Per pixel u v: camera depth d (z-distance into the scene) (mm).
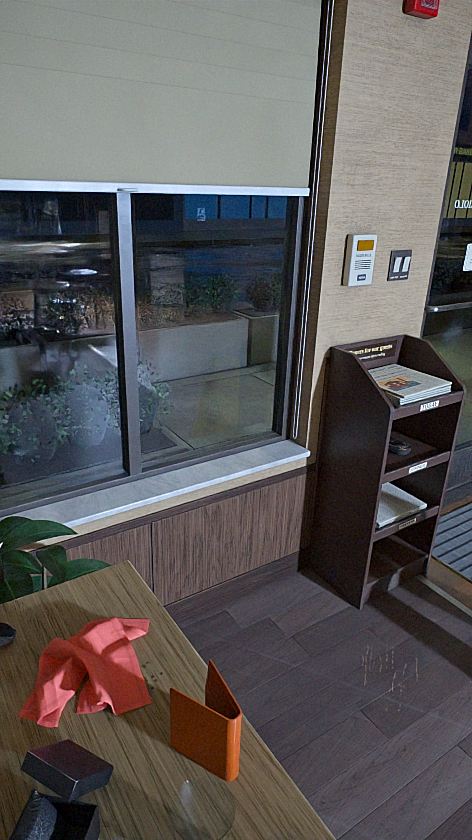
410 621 2211
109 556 1863
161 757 780
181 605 2138
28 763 698
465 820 1518
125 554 1898
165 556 2004
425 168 2048
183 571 2081
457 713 1828
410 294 2249
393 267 2126
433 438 2282
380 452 1986
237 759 743
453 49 1922
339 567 2316
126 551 1896
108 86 1434
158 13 1442
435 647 2089
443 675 1970
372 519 2090
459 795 1581
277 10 1616
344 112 1765
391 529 2181
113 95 1448
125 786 741
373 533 2116
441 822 1512
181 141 1591
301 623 2183
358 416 2045
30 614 1027
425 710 1835
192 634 2113
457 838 1476
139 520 1878
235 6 1546
